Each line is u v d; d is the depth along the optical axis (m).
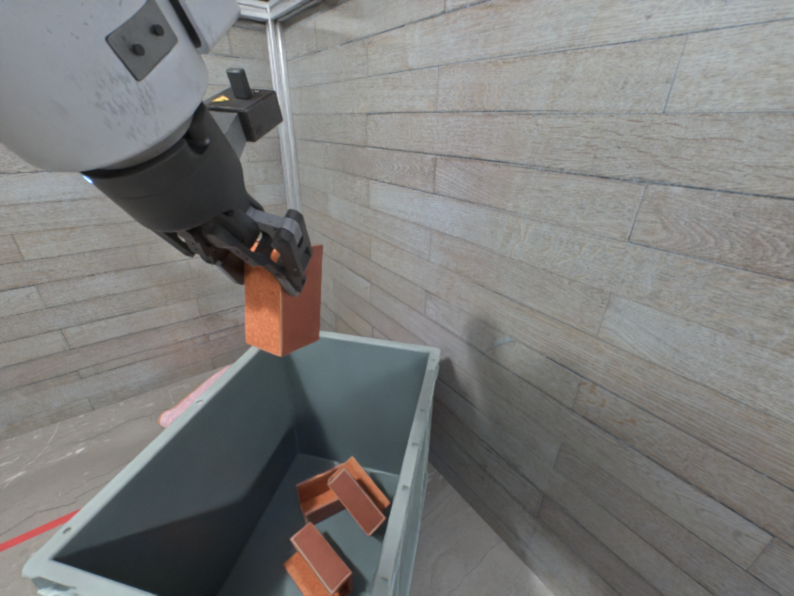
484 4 0.385
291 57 0.776
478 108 0.425
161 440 0.400
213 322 0.951
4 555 0.572
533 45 0.354
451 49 0.434
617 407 0.380
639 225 0.320
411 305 0.647
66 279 0.733
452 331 0.571
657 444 0.356
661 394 0.341
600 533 0.440
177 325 0.898
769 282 0.261
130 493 0.360
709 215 0.279
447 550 0.591
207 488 0.474
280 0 0.692
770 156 0.245
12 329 0.712
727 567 0.333
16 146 0.146
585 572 0.476
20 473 0.702
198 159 0.189
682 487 0.348
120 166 0.175
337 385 0.639
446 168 0.491
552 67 0.345
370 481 0.628
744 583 0.325
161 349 0.897
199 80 0.169
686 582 0.369
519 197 0.411
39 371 0.763
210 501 0.483
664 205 0.301
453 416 0.630
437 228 0.537
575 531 0.471
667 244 0.306
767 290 0.263
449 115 0.463
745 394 0.289
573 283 0.384
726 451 0.310
